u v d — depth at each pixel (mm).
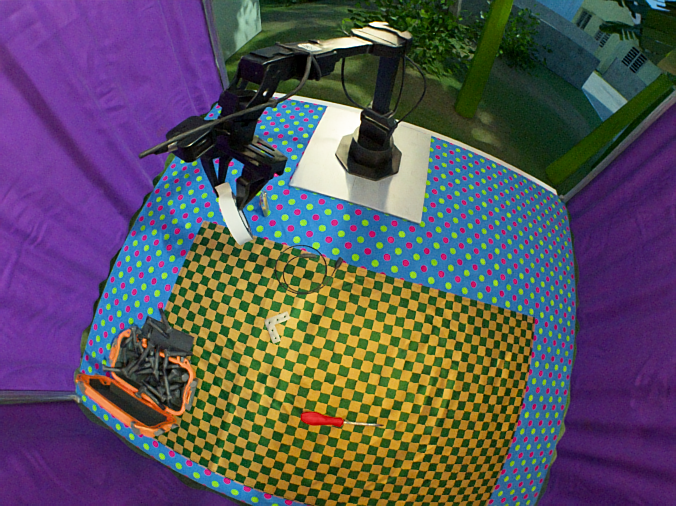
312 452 529
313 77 304
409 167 826
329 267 699
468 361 623
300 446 533
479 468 505
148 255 682
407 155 845
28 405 302
